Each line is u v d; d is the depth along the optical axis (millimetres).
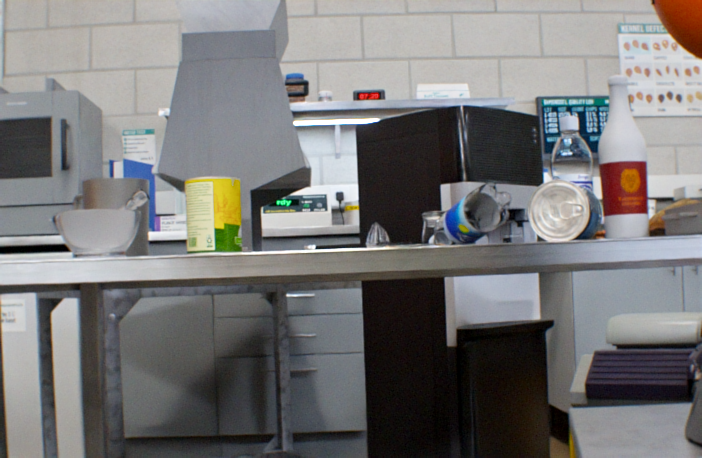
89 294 1875
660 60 4338
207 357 3513
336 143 4213
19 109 3657
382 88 4273
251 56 1450
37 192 3643
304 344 3534
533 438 2157
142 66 4227
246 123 1441
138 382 3495
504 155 2120
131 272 1210
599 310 3595
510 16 4321
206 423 3500
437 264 1229
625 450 672
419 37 4296
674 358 2552
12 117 3654
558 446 3793
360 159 2250
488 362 2058
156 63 4231
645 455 648
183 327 3515
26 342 3443
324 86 4261
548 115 4216
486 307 2215
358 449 3586
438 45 4298
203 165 1434
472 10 4313
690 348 2667
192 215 1261
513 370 2118
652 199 4307
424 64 4289
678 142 4329
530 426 2151
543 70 4316
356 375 3537
